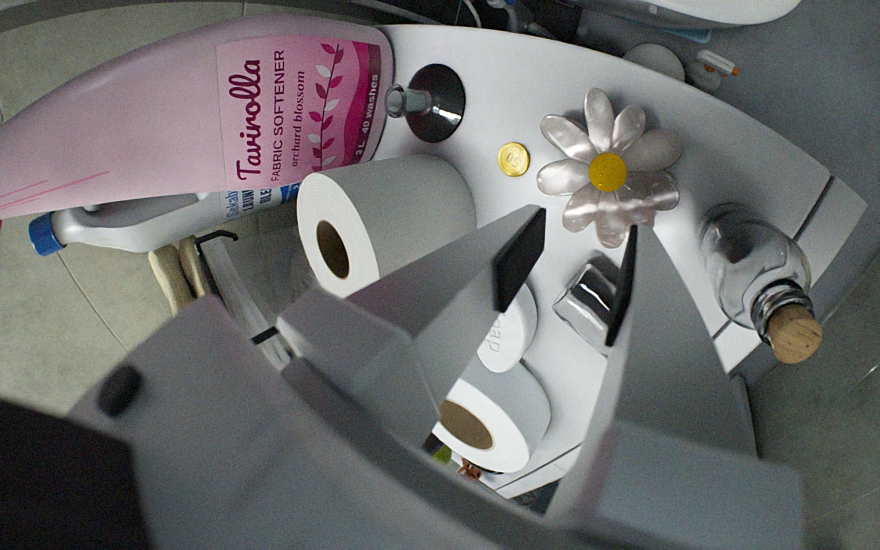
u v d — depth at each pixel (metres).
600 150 0.124
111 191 0.091
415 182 0.174
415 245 0.166
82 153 0.064
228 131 0.131
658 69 0.458
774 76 0.401
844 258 0.402
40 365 0.123
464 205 0.202
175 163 0.117
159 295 0.291
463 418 0.303
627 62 0.113
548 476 0.300
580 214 0.139
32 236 0.078
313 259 0.200
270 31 0.117
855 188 0.329
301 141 0.177
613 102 0.127
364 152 0.240
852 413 0.249
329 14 0.298
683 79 0.449
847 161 0.327
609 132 0.117
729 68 0.353
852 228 0.062
